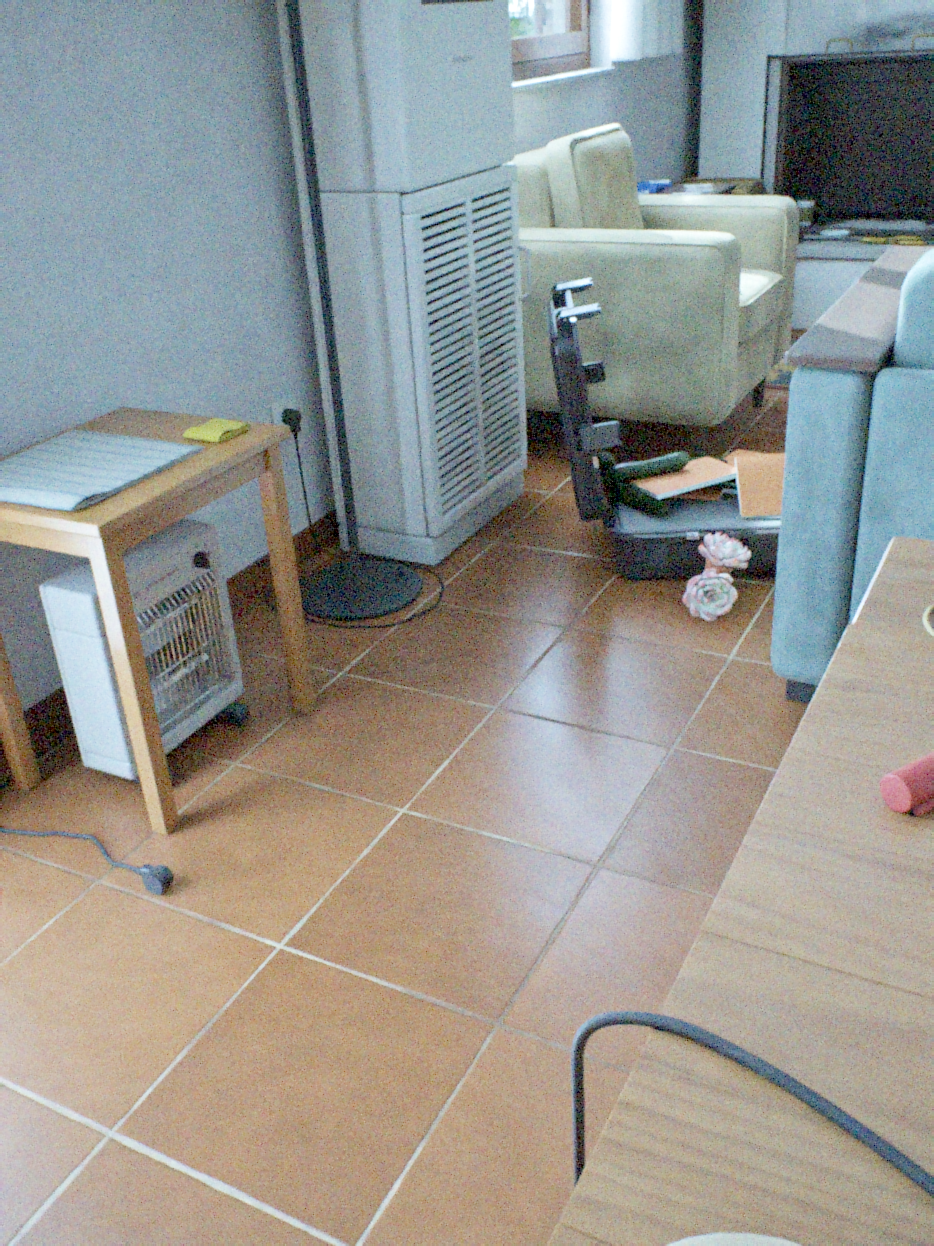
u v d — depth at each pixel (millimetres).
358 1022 1450
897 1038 439
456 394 2561
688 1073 430
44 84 1844
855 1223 374
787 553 1899
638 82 4002
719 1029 448
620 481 2578
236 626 2432
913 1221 373
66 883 1724
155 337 2157
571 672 2180
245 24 2227
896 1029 442
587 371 2719
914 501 1761
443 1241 1184
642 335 2910
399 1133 1302
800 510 1852
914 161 4463
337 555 2706
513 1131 1295
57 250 1922
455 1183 1242
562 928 1576
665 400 2954
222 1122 1330
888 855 531
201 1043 1435
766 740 1943
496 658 2245
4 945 1613
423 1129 1305
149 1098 1366
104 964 1568
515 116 3255
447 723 2049
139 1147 1307
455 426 2582
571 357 2277
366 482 2613
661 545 2431
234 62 2218
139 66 2011
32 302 1896
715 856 1688
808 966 474
